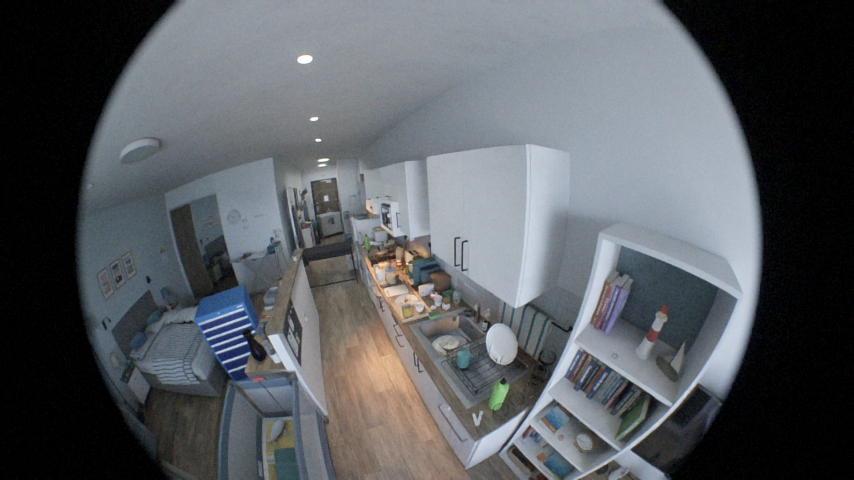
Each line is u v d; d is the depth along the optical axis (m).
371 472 0.997
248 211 3.327
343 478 0.901
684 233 0.317
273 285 2.469
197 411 0.935
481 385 1.020
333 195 8.095
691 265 0.198
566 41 0.491
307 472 0.585
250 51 0.445
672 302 0.363
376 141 3.690
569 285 0.874
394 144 2.810
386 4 0.422
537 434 0.864
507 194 0.768
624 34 0.221
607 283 0.561
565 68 0.579
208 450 0.564
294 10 0.324
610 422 0.402
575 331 0.577
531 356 1.144
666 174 0.352
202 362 1.288
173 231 2.534
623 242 0.401
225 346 1.516
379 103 1.650
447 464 1.071
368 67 0.948
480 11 0.456
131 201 1.088
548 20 0.403
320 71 0.872
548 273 0.873
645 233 0.428
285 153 3.240
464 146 1.445
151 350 0.937
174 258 2.543
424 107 1.833
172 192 2.313
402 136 2.487
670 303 0.371
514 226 0.768
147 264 1.582
